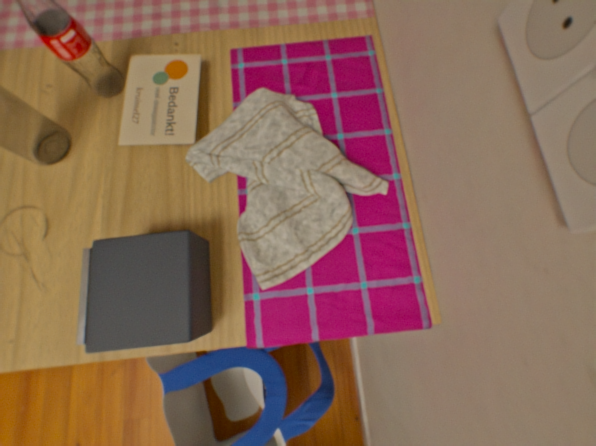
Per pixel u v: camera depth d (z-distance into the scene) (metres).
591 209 0.160
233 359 0.718
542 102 0.183
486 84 0.245
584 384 0.185
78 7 0.485
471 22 0.255
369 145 0.419
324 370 0.868
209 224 0.393
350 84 0.444
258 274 0.361
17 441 0.987
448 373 0.363
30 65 0.458
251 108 0.394
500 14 0.222
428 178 0.363
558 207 0.191
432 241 0.369
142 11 0.481
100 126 0.431
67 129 0.430
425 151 0.363
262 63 0.454
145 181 0.409
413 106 0.383
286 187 0.391
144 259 0.307
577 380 0.190
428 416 0.440
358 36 0.465
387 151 0.416
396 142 0.420
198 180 0.409
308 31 0.470
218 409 1.005
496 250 0.254
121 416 1.002
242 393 1.014
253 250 0.370
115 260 0.307
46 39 0.339
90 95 0.444
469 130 0.274
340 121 0.429
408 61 0.384
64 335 0.360
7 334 0.361
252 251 0.368
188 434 0.807
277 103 0.390
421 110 0.363
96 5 0.485
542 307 0.212
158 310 0.294
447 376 0.367
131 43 0.467
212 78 0.449
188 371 0.683
